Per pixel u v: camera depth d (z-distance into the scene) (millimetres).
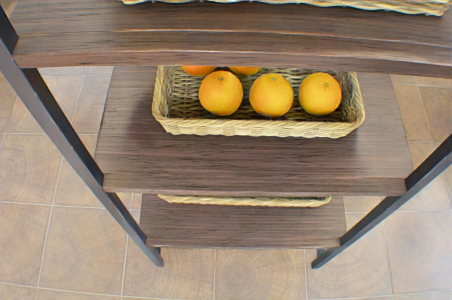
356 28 328
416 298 1184
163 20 326
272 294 1197
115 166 605
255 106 617
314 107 610
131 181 593
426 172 531
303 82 622
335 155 624
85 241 1267
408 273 1230
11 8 1885
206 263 1246
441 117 1571
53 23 325
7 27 295
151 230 956
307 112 641
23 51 308
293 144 633
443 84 1669
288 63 320
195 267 1238
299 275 1230
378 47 317
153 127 644
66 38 315
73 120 1517
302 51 311
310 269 1240
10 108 1543
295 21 329
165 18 328
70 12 333
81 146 496
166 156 617
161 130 641
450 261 1248
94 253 1248
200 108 655
